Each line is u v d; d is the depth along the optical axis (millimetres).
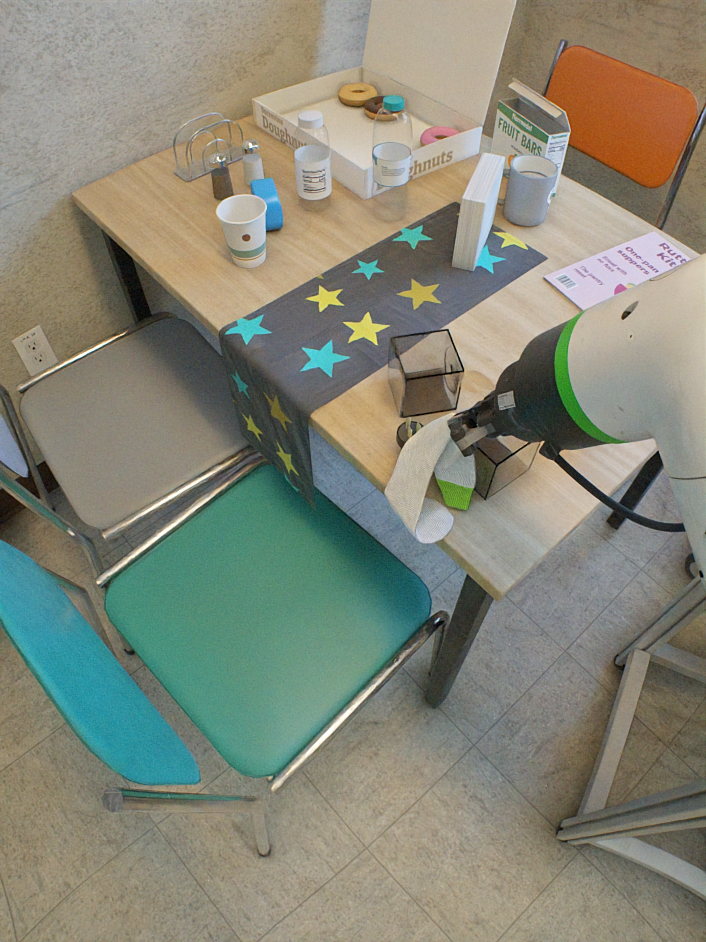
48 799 1198
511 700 1331
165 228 1054
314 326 915
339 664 948
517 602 1456
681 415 347
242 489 1125
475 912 1095
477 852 1160
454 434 555
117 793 492
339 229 1049
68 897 1099
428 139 1162
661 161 1340
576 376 411
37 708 1307
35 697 1321
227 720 901
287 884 1126
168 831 1176
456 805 1213
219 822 1191
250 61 1219
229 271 987
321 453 1697
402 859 1155
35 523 1571
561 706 1322
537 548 712
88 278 1316
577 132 1469
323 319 924
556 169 993
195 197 1107
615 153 1419
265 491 1122
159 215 1077
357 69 1312
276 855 1157
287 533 1073
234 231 926
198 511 1105
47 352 1356
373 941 1067
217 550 1055
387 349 889
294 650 958
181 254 1012
